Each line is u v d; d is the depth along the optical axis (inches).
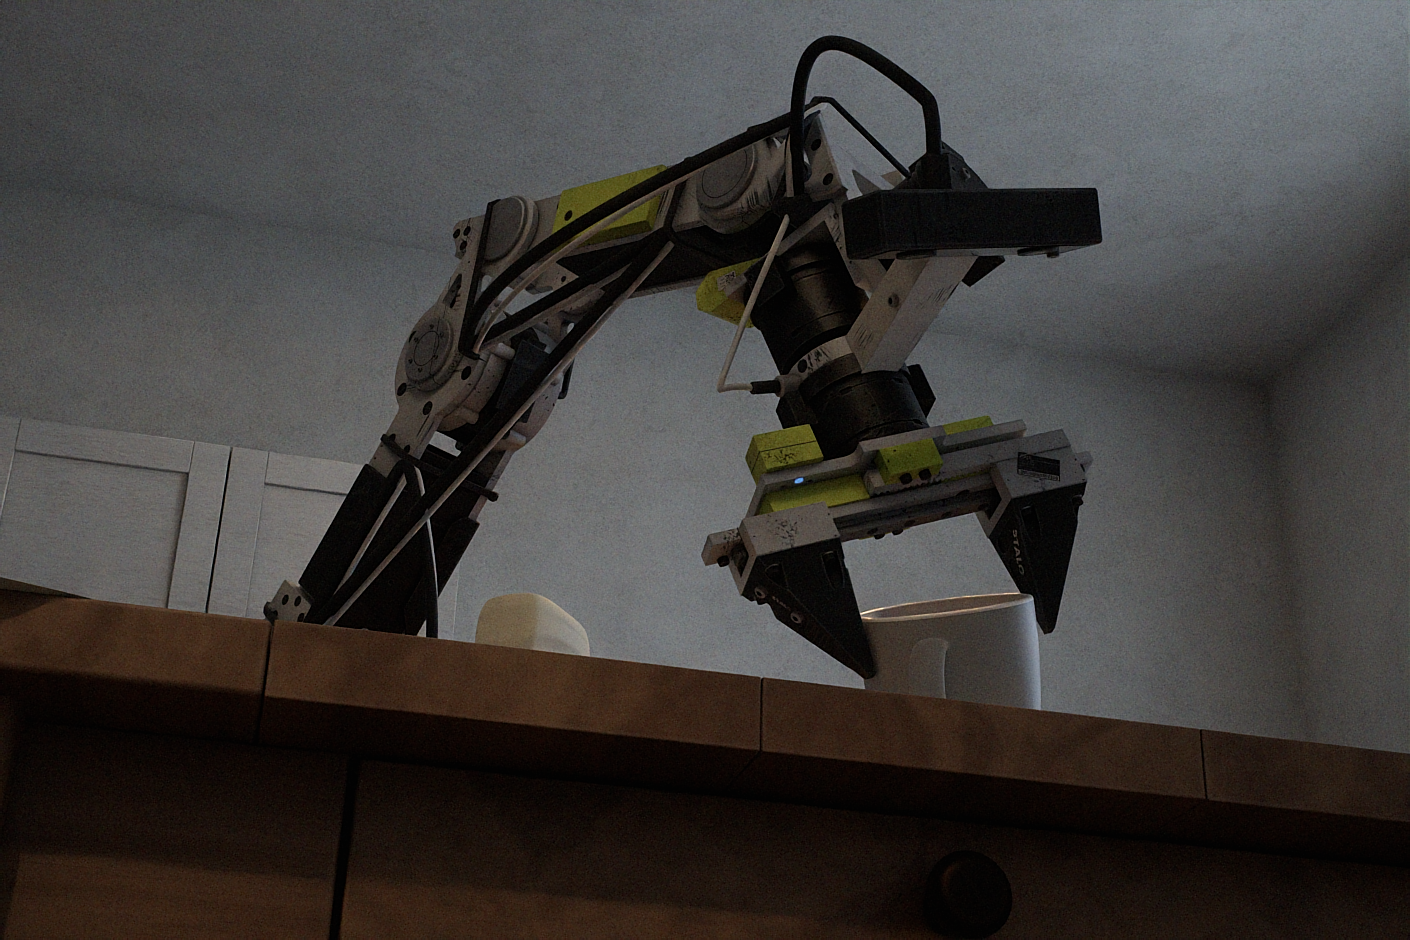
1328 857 30.45
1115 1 129.55
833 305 37.77
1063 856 29.05
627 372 158.91
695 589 152.10
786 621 35.71
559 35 134.21
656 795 27.83
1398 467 152.97
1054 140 143.44
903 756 27.03
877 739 27.04
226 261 153.85
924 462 36.05
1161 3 129.60
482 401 44.83
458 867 26.66
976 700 34.51
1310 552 164.19
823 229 38.14
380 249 157.90
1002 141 143.71
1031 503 36.68
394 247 158.32
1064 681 157.03
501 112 142.18
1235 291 161.32
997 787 27.70
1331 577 160.41
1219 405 173.05
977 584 158.81
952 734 27.37
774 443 36.02
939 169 33.80
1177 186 148.21
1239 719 159.71
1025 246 34.25
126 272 151.21
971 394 166.71
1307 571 164.25
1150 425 170.16
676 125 143.03
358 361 153.07
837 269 38.33
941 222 33.20
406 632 46.53
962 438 37.05
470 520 46.34
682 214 41.11
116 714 25.88
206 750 26.54
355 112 142.65
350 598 44.07
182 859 25.84
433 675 25.79
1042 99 139.13
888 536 158.60
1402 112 139.37
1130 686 158.40
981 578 159.15
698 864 27.55
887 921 27.91
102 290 150.04
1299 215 151.23
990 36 133.09
